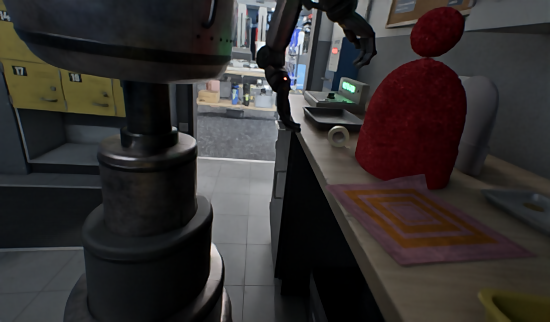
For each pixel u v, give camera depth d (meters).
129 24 0.450
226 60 0.603
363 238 0.386
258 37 9.827
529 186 0.624
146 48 0.469
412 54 1.219
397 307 0.292
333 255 1.344
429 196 0.525
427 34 0.537
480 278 0.346
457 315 0.293
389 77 0.605
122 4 0.438
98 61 0.477
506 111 0.781
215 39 0.537
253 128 4.161
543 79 0.704
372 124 0.601
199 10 0.488
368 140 0.608
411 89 0.530
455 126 0.522
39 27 0.466
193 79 0.547
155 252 0.642
